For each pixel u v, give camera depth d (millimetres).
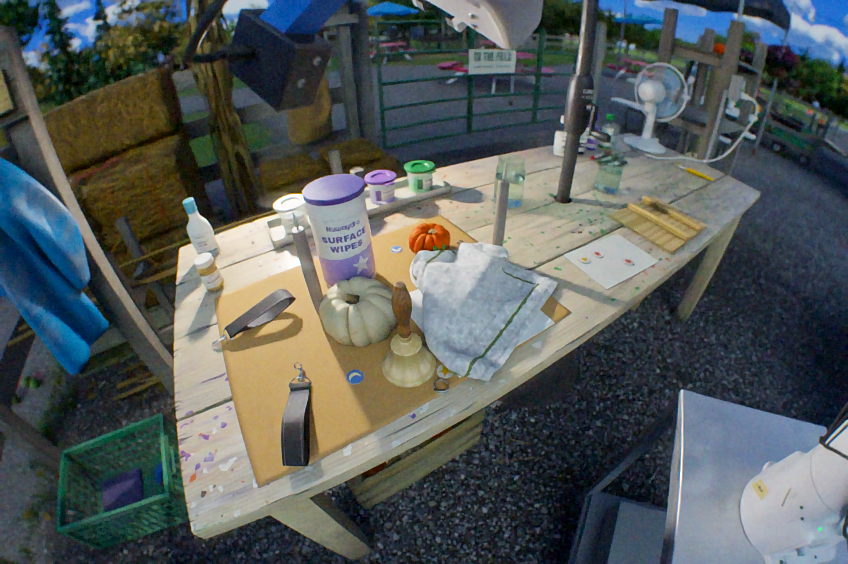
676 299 1669
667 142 4130
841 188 3721
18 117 352
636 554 614
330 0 169
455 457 1094
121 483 869
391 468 863
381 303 519
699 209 927
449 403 464
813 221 2532
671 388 1252
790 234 2283
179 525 826
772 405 1100
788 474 288
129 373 1295
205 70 1706
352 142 2344
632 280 661
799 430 410
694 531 334
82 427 1030
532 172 1090
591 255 726
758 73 1253
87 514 701
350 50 2144
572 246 755
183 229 1390
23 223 402
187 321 579
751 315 1545
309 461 392
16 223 391
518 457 1088
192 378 480
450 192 965
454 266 625
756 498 322
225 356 518
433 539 883
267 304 574
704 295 1692
